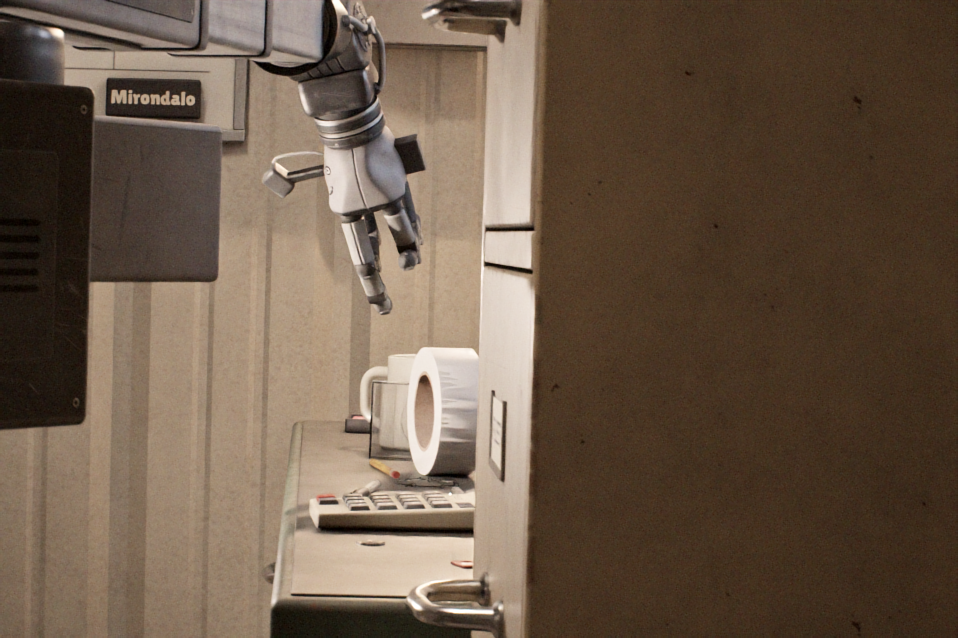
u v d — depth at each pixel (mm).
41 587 3624
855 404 1186
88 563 3625
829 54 1180
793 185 1181
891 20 1182
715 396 1181
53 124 1275
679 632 1184
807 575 1186
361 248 2291
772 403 1183
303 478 2346
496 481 1378
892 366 1186
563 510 1179
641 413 1180
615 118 1175
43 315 1273
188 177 1460
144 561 3631
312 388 3639
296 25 2059
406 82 3634
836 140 1182
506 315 1339
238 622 3641
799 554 1186
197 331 3628
